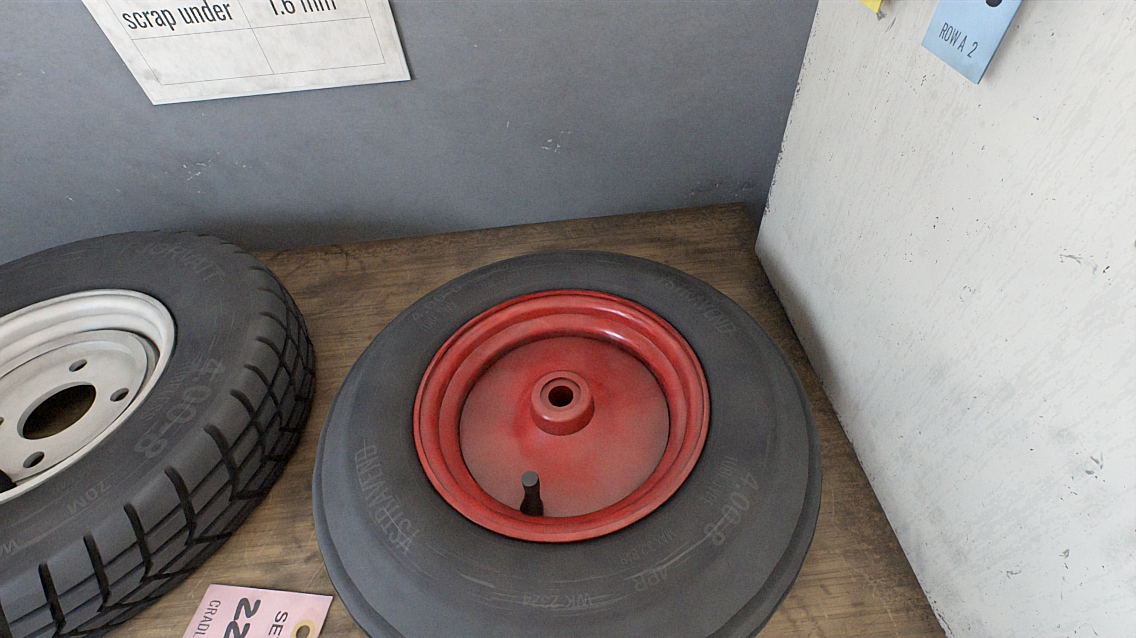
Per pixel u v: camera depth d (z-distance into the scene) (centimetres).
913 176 33.7
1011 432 28.2
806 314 50.8
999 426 29.0
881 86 35.9
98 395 46.7
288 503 44.7
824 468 44.1
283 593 39.7
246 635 38.0
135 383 45.8
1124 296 21.8
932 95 31.3
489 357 46.6
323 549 35.9
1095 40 21.8
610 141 61.4
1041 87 24.4
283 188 62.0
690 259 62.3
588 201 67.5
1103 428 23.3
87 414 45.4
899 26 33.4
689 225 66.6
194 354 43.0
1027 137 25.4
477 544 32.6
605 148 62.0
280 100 54.4
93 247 53.5
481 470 40.4
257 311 46.3
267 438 42.5
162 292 49.6
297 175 60.9
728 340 41.9
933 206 32.2
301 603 39.2
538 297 48.0
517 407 43.5
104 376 48.1
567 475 39.6
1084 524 24.7
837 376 46.1
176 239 53.9
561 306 47.8
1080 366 24.0
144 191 60.6
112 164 57.8
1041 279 25.5
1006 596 29.8
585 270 48.5
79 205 61.2
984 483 30.5
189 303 47.6
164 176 59.5
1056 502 26.0
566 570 31.1
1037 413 26.5
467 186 64.1
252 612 39.0
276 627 38.2
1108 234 22.2
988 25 24.2
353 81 53.2
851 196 40.9
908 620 36.4
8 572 32.1
